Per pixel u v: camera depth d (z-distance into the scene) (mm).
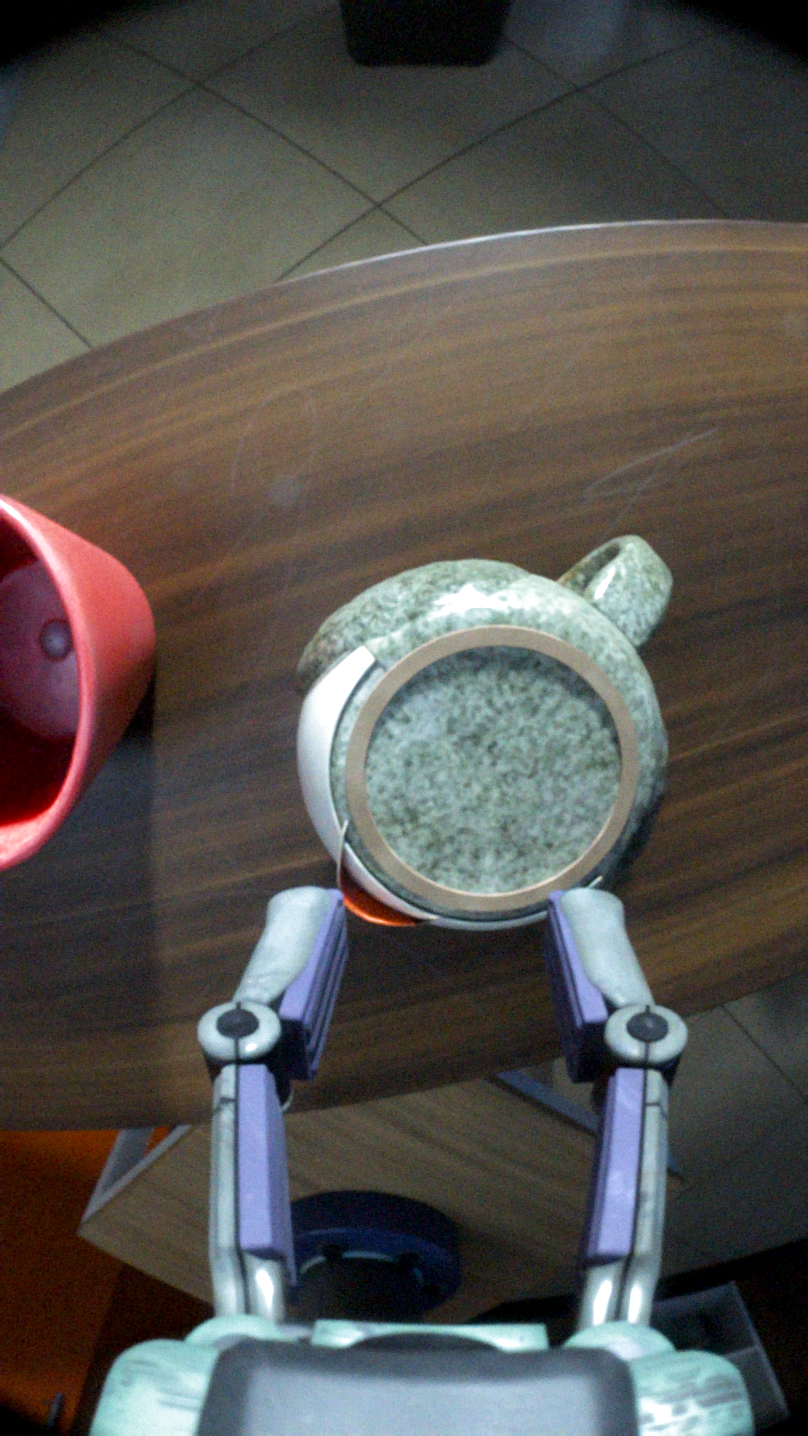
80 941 270
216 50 960
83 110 981
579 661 158
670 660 250
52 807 158
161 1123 293
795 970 282
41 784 207
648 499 237
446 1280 456
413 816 166
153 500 233
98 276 1100
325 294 218
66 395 222
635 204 1090
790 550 241
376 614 162
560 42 974
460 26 837
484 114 1035
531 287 219
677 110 1020
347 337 222
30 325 1114
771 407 229
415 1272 447
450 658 158
